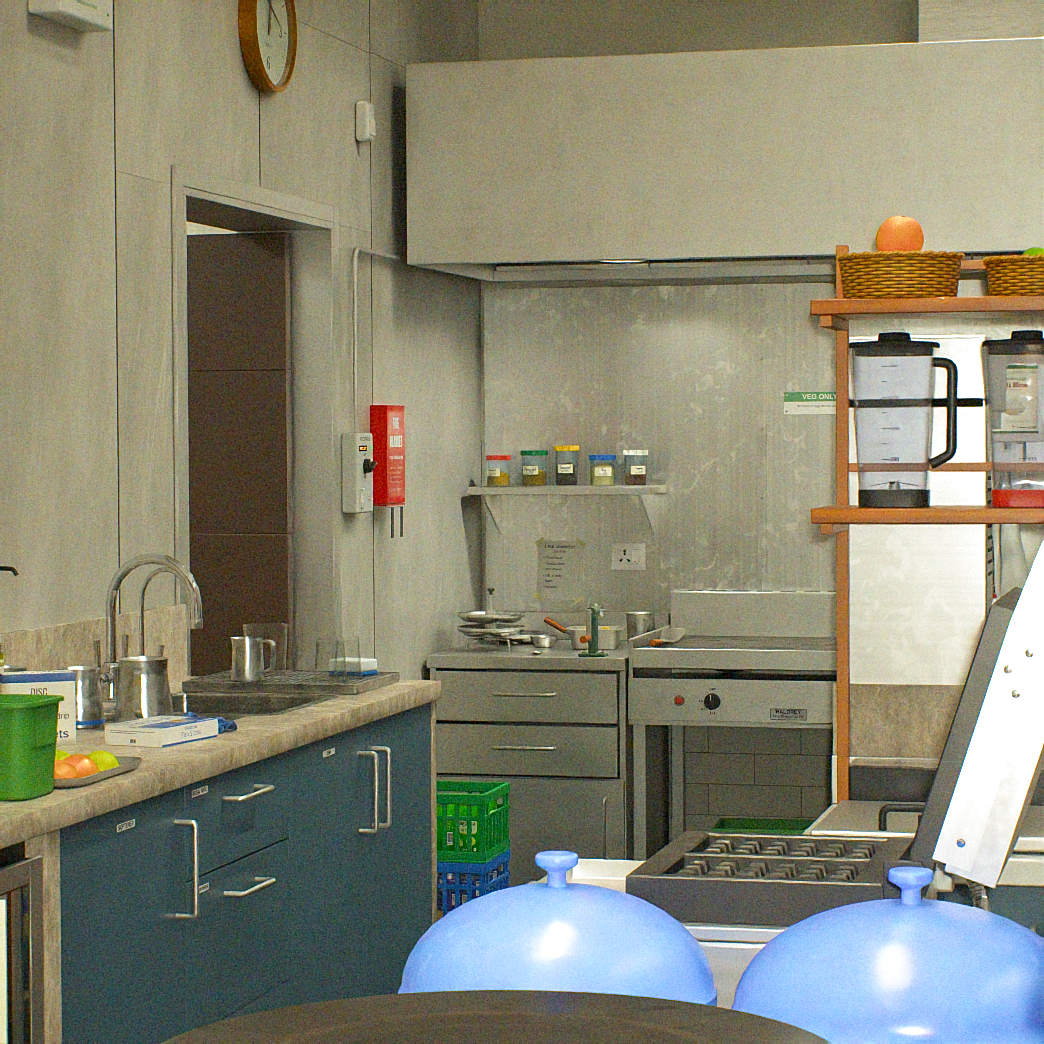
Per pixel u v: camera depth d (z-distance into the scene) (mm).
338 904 5456
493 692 8135
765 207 7621
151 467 6119
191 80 6354
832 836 2501
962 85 7477
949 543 4505
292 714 5390
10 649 5352
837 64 7559
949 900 3979
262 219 6990
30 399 5492
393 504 7760
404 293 8035
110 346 5890
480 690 8177
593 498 8783
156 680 5096
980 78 7464
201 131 6418
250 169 6745
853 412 4538
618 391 8751
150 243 6111
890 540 4529
